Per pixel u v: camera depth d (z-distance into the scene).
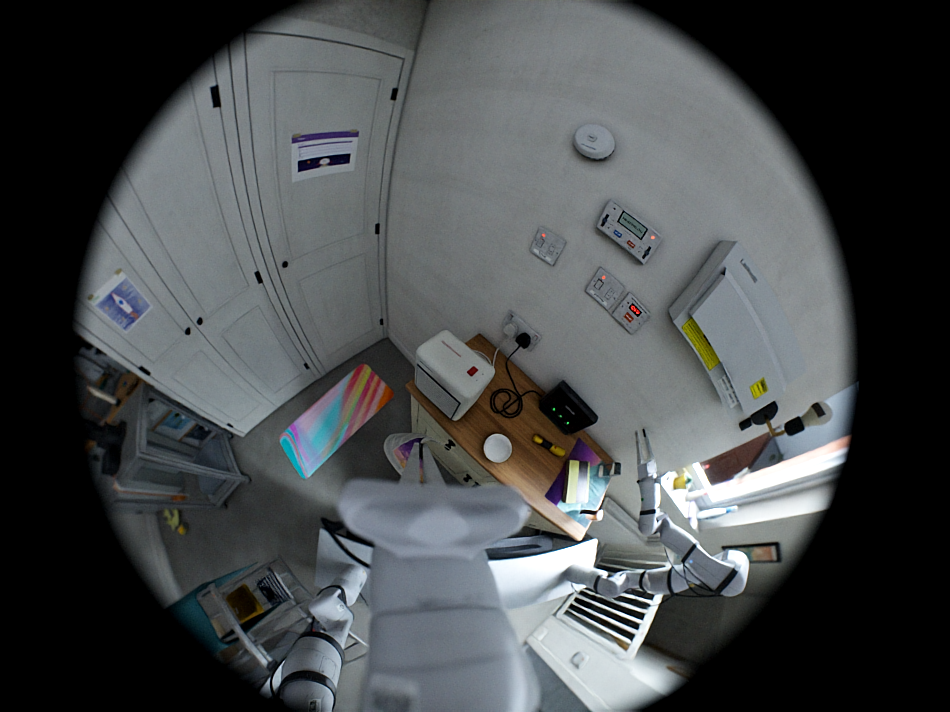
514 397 0.728
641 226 0.250
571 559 0.492
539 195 0.399
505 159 0.377
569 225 0.400
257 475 0.717
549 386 0.750
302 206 0.488
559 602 0.576
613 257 0.365
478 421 0.645
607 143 0.168
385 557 0.060
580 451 0.646
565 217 0.394
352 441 1.160
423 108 0.336
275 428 0.986
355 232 0.820
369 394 1.383
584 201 0.330
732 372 0.142
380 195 0.747
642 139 0.115
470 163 0.447
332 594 0.157
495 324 0.792
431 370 0.496
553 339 0.636
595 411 0.634
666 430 0.411
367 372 1.478
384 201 0.790
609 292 0.414
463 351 0.521
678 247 0.215
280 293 0.684
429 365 0.491
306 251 0.671
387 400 1.396
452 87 0.227
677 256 0.228
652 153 0.123
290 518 0.663
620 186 0.239
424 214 0.712
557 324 0.597
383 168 0.619
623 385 0.506
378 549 0.068
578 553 0.511
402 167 0.609
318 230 0.645
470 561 0.064
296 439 1.011
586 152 0.218
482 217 0.561
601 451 0.660
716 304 0.147
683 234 0.187
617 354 0.484
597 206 0.316
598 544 0.927
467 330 0.933
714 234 0.119
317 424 1.134
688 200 0.131
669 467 0.418
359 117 0.306
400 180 0.667
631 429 0.533
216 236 0.226
